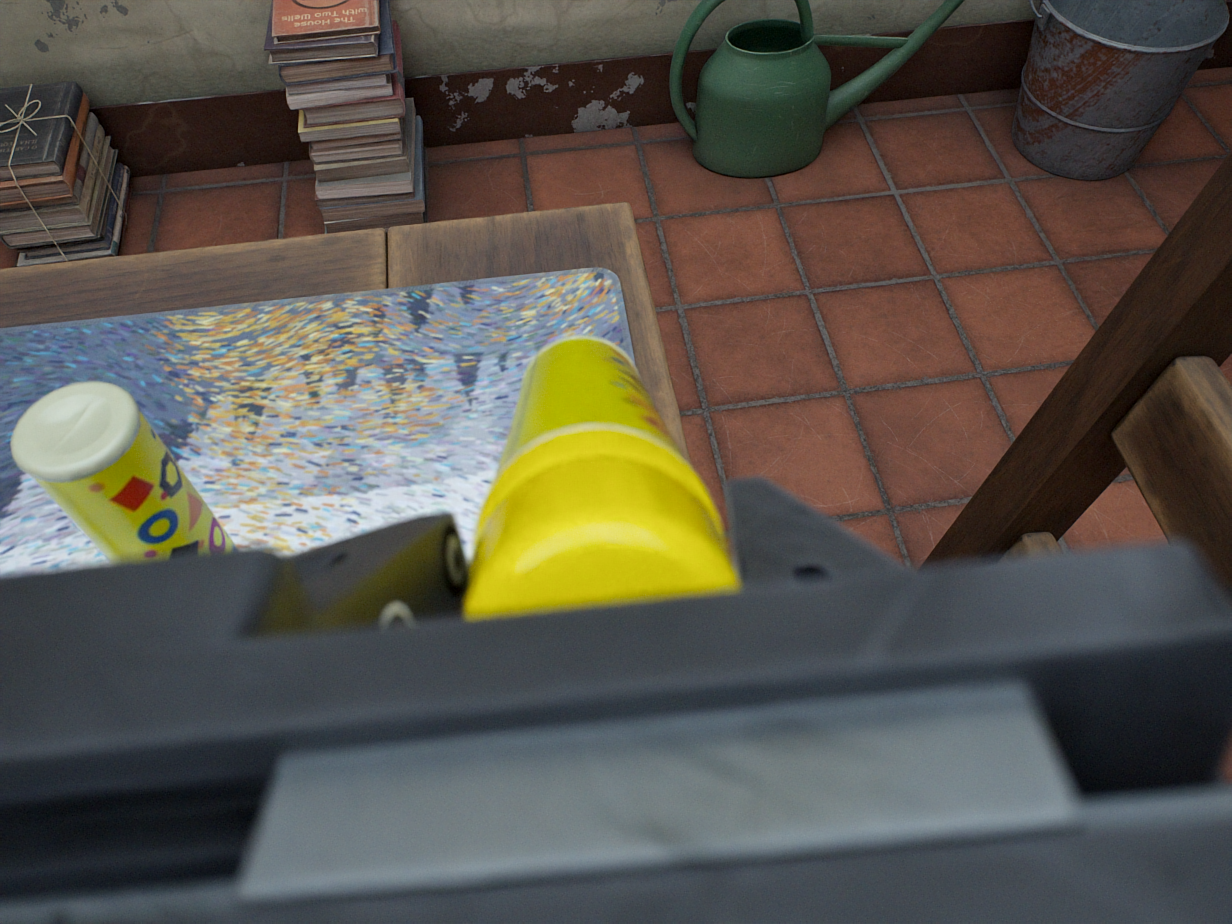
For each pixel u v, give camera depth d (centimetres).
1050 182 163.1
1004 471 47.7
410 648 5.5
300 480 37.7
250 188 162.3
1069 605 5.2
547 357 19.4
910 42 155.0
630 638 5.4
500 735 5.2
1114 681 5.1
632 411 13.0
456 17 151.2
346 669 5.4
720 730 5.1
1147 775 5.6
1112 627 5.0
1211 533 36.5
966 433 132.5
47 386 40.5
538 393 15.3
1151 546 5.4
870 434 132.4
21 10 140.0
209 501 37.2
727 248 153.8
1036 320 144.7
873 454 130.5
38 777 5.4
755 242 154.6
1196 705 5.2
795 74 150.7
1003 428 133.0
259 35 148.5
